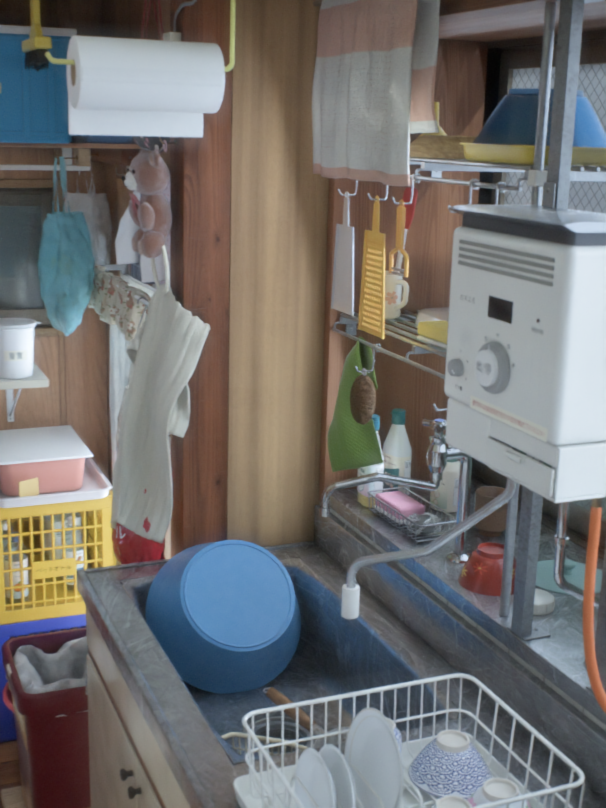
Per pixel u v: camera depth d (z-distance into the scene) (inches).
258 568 87.35
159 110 69.05
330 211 90.71
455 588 76.39
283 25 86.52
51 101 101.95
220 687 85.93
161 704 69.99
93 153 124.45
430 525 83.38
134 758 77.66
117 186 123.84
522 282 56.42
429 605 78.53
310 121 89.25
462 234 61.61
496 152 70.15
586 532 86.20
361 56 75.97
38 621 120.57
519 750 65.86
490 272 59.16
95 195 121.54
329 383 93.76
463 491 80.10
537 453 56.92
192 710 69.38
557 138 62.00
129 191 118.86
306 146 89.62
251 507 95.46
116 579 89.00
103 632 81.42
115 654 77.93
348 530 91.34
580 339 53.97
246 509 95.32
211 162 86.91
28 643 105.85
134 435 91.69
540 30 80.09
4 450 120.58
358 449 88.84
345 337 93.31
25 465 117.78
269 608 85.87
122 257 104.97
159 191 86.67
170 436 94.85
